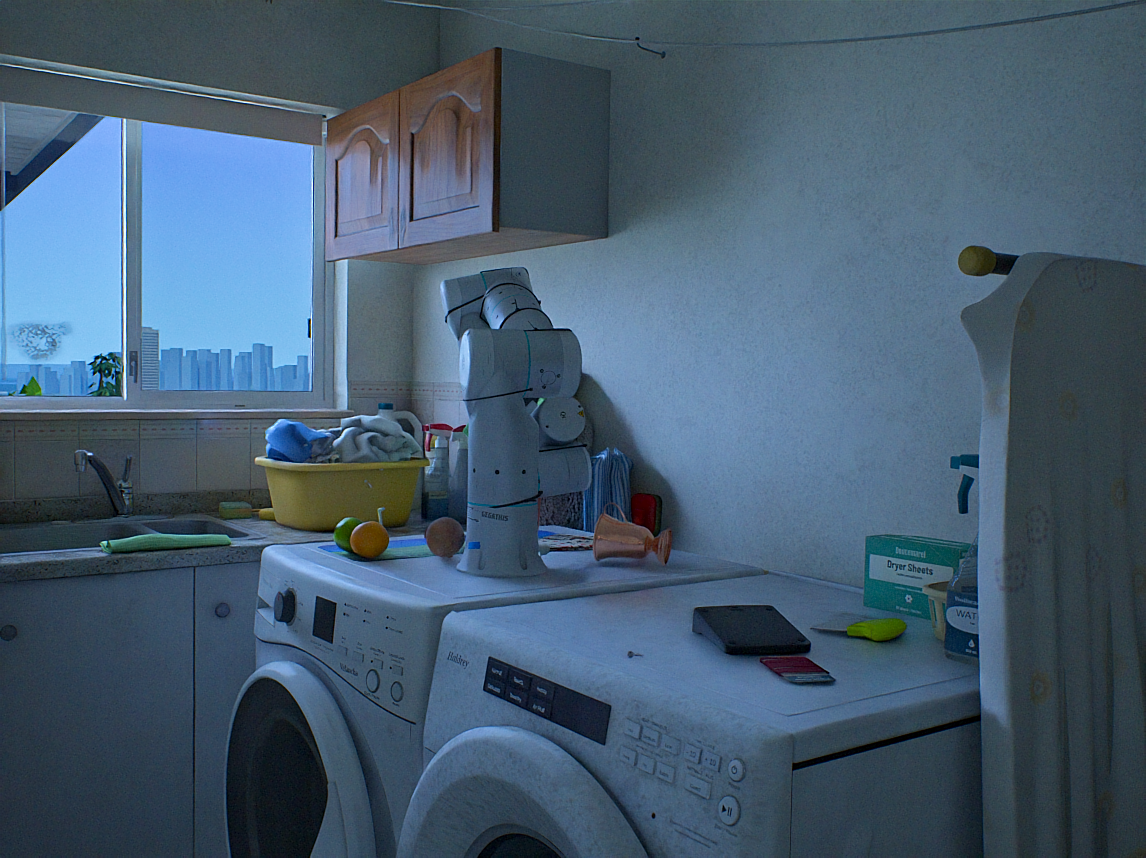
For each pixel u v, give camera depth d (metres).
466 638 1.592
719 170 2.367
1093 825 1.305
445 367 3.330
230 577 2.583
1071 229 1.732
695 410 2.438
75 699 2.402
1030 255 1.301
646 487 2.577
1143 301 1.396
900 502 2.000
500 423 1.936
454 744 1.475
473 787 1.441
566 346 1.970
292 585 2.014
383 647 1.747
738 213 2.322
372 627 1.772
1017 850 1.220
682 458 2.474
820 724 1.160
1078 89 1.720
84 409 3.027
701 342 2.419
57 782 2.389
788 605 1.765
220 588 2.570
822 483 2.147
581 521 2.645
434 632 1.691
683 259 2.463
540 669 1.434
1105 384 1.343
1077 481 1.301
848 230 2.088
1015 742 1.222
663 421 2.525
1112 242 1.680
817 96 2.145
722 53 2.355
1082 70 1.714
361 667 1.786
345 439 2.835
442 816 1.514
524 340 1.954
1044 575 1.261
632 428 2.616
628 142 2.614
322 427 3.329
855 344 2.078
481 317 2.239
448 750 1.485
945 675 1.359
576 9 2.773
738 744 1.149
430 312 3.401
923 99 1.949
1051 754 1.262
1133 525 1.371
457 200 2.630
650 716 1.257
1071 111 1.730
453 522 2.116
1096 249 1.700
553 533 2.473
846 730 1.170
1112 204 1.679
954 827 1.287
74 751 2.406
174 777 2.531
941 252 1.924
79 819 2.418
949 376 1.914
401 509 2.927
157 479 3.062
